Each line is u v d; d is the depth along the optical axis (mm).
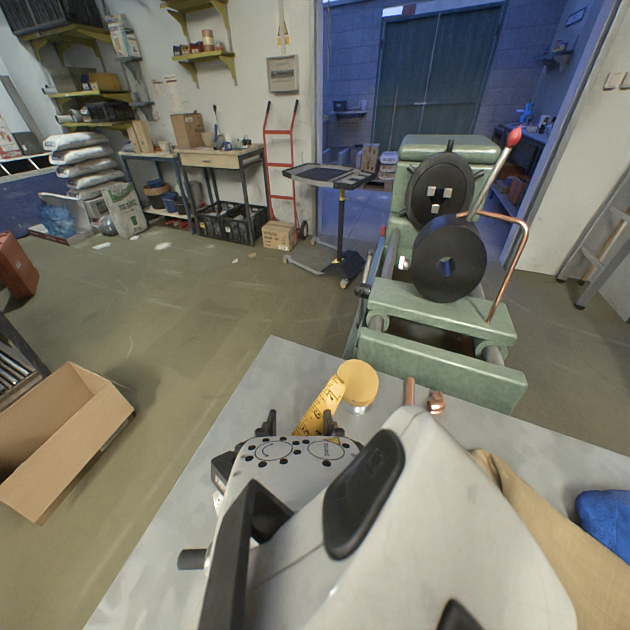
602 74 1629
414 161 838
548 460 322
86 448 1098
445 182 771
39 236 3351
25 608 858
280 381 427
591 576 233
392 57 4435
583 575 235
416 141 848
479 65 4045
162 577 255
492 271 2340
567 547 248
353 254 2342
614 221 1931
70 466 1046
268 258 2692
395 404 387
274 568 65
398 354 469
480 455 320
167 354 1709
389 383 416
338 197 4234
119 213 3099
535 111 3766
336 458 162
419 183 802
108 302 2191
